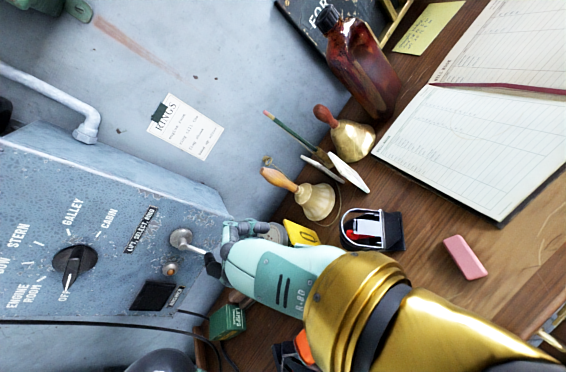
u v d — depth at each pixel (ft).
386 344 0.305
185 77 1.274
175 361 0.705
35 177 0.867
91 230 1.024
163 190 1.151
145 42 1.141
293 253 0.476
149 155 1.357
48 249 0.984
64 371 1.716
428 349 0.292
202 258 1.352
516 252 0.850
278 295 0.457
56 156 0.877
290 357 1.155
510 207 0.879
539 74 0.981
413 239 1.100
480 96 1.109
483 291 0.871
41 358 1.598
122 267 1.158
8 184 0.845
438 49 1.389
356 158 1.498
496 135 0.994
